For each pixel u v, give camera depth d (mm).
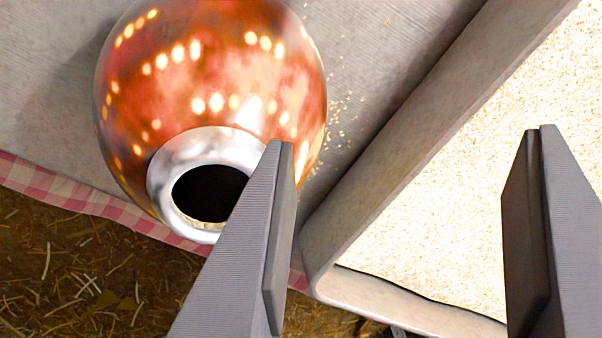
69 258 1609
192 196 293
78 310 1767
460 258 370
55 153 310
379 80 295
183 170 214
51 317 1781
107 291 1710
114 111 228
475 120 298
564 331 85
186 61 212
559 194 97
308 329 1923
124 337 1879
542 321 95
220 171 299
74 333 1845
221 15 215
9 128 298
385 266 371
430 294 390
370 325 1933
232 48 212
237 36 214
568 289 88
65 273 1649
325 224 332
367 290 370
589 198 96
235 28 214
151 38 217
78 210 389
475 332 404
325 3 267
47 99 288
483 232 353
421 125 284
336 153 323
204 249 419
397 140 296
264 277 102
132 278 1684
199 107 212
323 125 245
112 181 324
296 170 236
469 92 263
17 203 1464
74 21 264
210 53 212
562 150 102
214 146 210
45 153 309
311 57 231
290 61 221
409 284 384
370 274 382
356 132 315
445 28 280
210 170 299
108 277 1673
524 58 246
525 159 104
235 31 214
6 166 359
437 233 351
